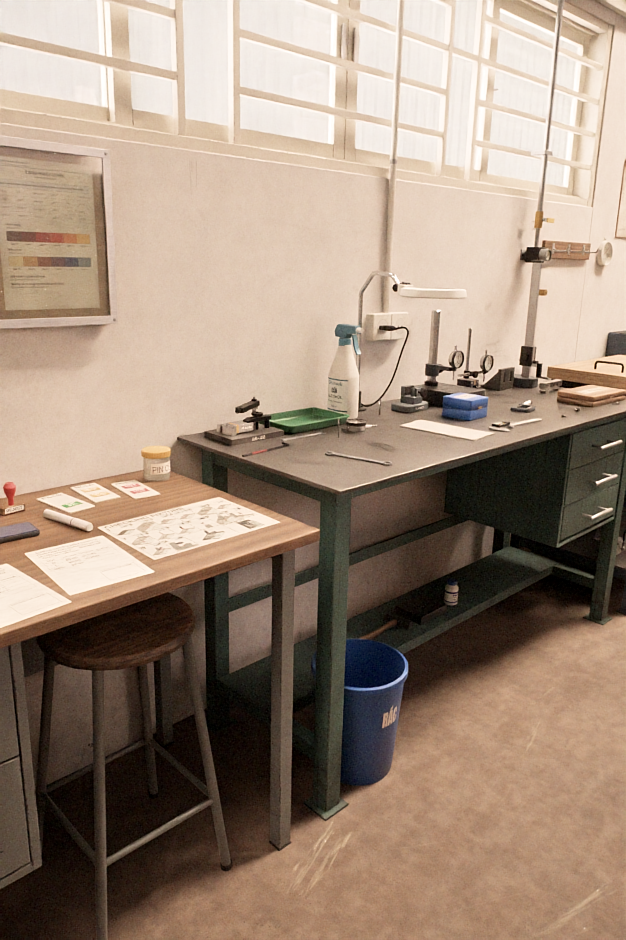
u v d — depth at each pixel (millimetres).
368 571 2574
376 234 2241
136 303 1724
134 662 1316
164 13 1636
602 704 2233
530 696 2265
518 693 2279
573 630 2682
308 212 2033
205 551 1330
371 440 1891
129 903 1507
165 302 1778
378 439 1903
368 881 1575
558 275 3053
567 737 2072
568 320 3194
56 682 1791
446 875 1595
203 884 1557
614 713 2189
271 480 1699
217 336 1907
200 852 1641
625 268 3473
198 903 1511
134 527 1437
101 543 1354
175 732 2052
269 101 1892
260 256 1949
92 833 1687
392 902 1525
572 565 3264
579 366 2943
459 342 2663
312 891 1547
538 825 1744
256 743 2014
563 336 3194
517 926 1476
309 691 1978
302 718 2129
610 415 2292
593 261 3239
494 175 2733
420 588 2619
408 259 2369
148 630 1405
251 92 1839
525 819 1762
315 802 1783
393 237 2297
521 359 2756
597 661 2475
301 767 1923
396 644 2232
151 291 1745
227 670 2049
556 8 2680
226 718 2087
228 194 1838
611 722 2145
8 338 1534
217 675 2026
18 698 1102
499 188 2650
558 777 1909
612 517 2616
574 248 3066
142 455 1726
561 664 2451
